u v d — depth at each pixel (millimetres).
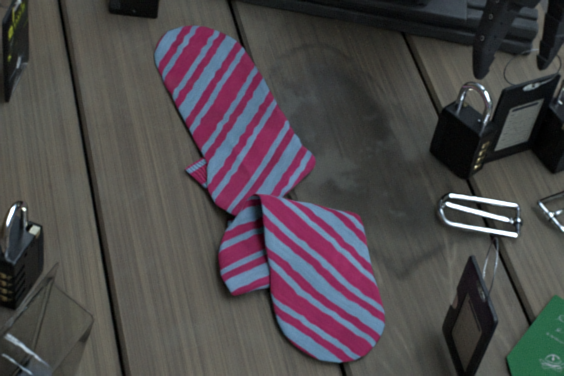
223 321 822
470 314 789
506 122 929
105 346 795
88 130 924
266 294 842
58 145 909
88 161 908
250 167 910
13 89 937
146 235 863
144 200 885
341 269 852
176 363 794
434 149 948
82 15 1012
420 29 1046
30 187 878
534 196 943
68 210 868
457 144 927
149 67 981
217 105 956
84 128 928
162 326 812
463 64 1038
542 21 1094
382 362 817
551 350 839
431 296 861
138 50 993
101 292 824
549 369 827
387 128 969
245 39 1022
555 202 942
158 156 916
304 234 855
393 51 1037
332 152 944
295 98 978
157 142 926
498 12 805
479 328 775
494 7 809
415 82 1014
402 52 1037
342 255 857
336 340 817
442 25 1046
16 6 897
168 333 809
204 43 1004
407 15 1039
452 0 1032
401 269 874
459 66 1036
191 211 884
